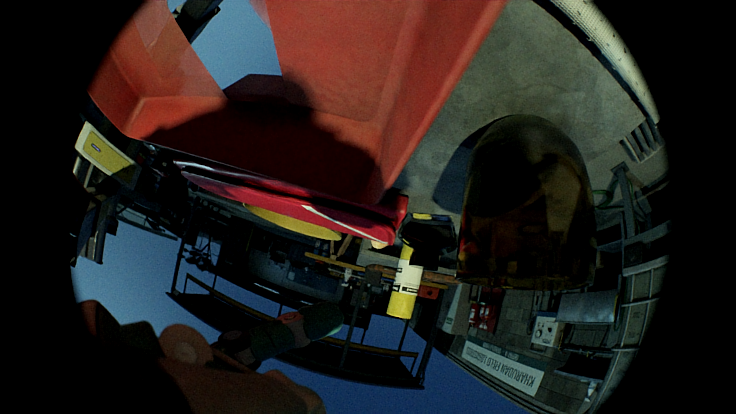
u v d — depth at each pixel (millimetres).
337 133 130
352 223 258
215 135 122
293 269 8953
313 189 124
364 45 73
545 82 61
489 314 2847
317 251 4329
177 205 2462
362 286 4713
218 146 121
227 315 5368
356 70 88
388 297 8851
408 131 64
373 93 100
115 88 63
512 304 2587
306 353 4974
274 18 61
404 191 222
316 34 70
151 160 2929
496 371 2173
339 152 128
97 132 172
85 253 206
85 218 95
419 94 55
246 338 73
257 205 335
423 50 53
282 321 94
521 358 1844
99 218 198
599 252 1027
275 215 889
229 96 118
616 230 991
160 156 2051
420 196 223
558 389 938
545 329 1499
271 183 236
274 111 126
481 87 83
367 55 78
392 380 4037
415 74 61
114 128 313
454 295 3962
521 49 53
